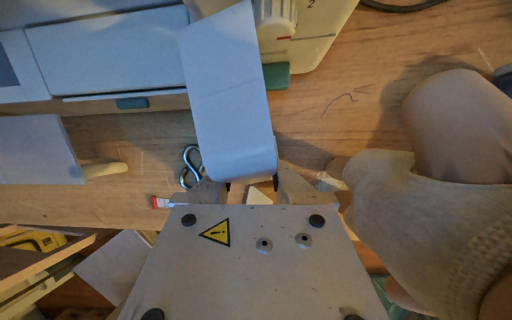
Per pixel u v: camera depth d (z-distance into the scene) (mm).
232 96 70
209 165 77
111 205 281
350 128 190
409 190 77
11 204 313
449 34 151
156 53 126
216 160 76
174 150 229
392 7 145
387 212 90
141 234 471
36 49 136
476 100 63
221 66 69
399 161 99
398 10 146
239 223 61
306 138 200
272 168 79
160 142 227
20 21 130
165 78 131
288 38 90
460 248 58
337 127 191
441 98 70
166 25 118
